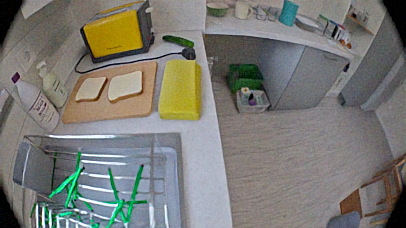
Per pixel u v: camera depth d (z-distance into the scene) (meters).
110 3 0.465
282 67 1.155
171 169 0.314
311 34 0.813
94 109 0.382
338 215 0.858
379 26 0.615
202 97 0.432
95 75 0.465
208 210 0.274
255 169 1.204
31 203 0.192
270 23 0.796
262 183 1.135
